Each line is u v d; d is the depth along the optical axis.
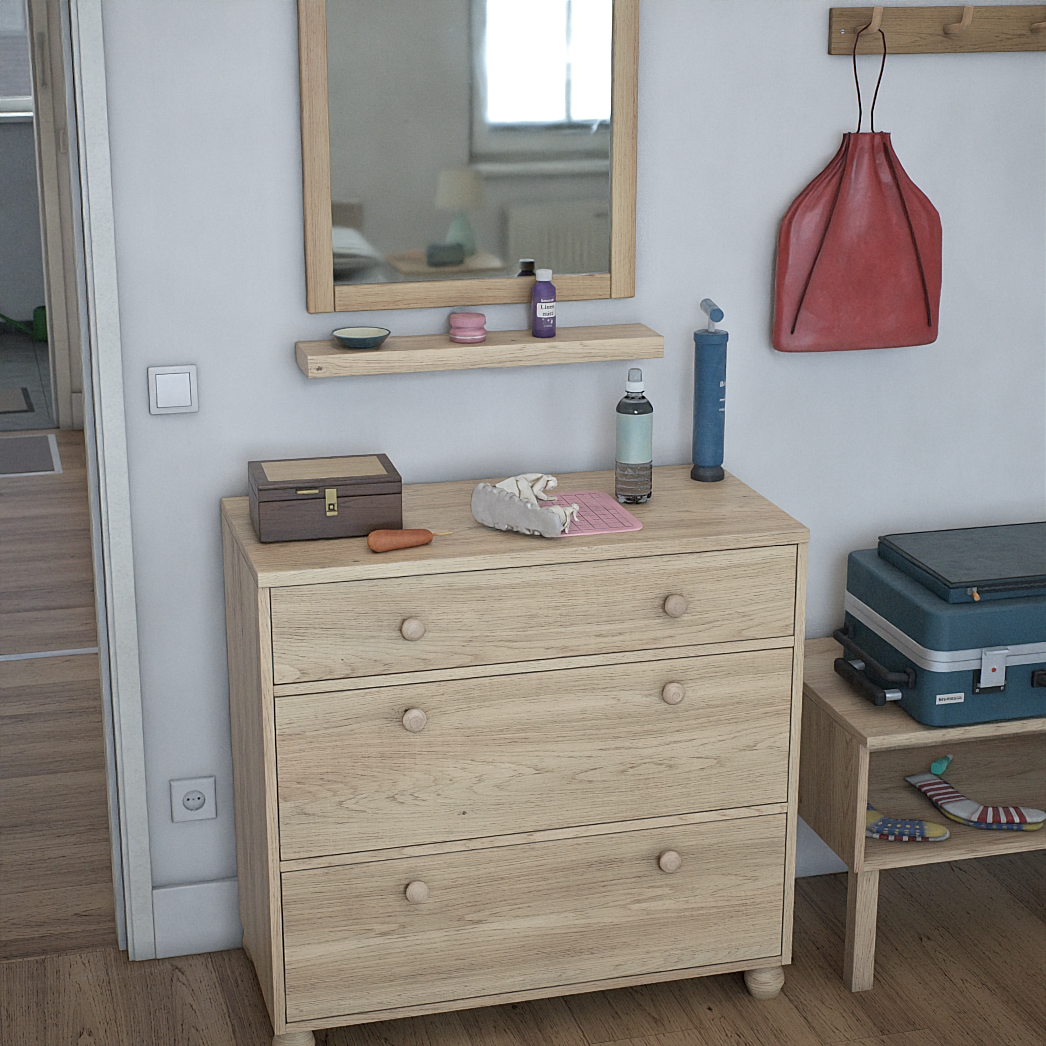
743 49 3.550
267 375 3.488
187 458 3.491
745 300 3.680
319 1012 3.338
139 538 3.508
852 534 3.869
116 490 3.458
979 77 3.681
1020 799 3.761
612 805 3.375
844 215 3.598
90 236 3.337
